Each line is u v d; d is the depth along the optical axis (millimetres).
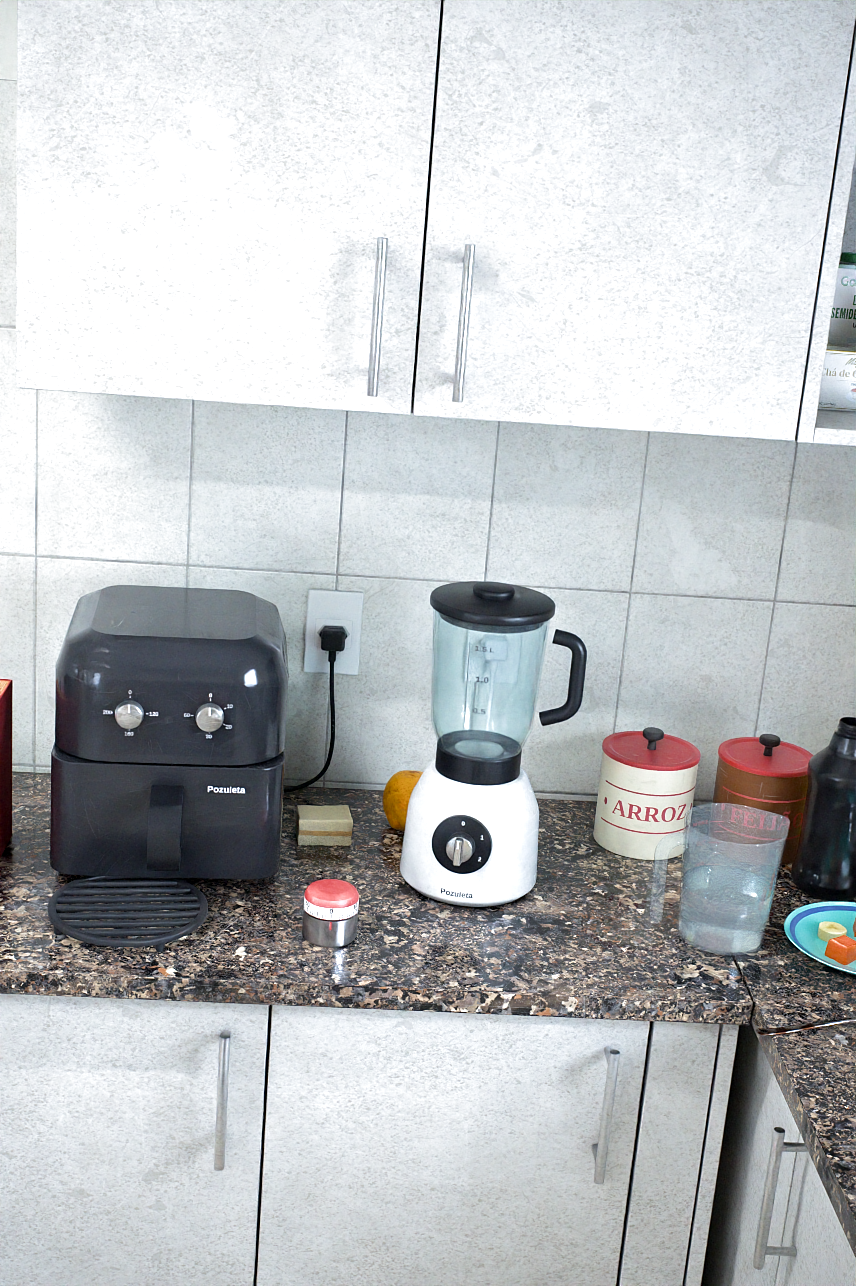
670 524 2290
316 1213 1972
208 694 1927
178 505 2248
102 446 2219
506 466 2254
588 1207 1988
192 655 1926
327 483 2249
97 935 1872
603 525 2285
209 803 1968
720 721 2381
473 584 2042
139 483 2236
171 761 1947
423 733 2364
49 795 2258
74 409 2202
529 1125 1950
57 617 2286
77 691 1923
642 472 2266
